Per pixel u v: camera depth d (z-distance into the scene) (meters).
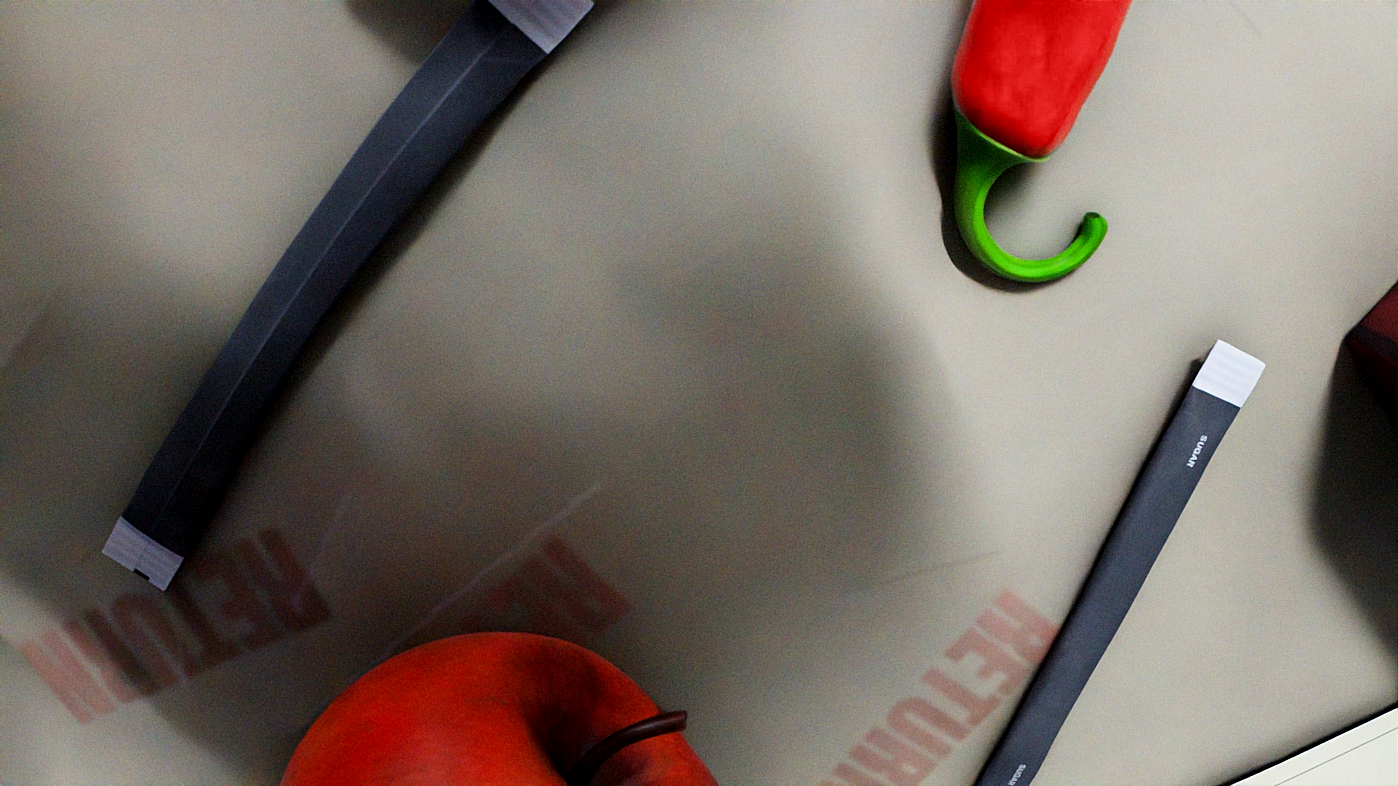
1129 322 0.146
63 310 0.104
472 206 0.114
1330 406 0.164
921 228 0.130
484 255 0.118
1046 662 0.183
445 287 0.119
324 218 0.104
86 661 0.136
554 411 0.134
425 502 0.138
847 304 0.135
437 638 0.152
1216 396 0.151
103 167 0.096
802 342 0.137
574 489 0.143
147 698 0.144
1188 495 0.162
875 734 0.188
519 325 0.125
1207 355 0.153
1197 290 0.145
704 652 0.167
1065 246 0.136
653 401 0.137
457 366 0.127
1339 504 0.179
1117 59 0.120
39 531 0.121
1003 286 0.138
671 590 0.158
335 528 0.136
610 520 0.148
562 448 0.138
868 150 0.122
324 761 0.110
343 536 0.137
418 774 0.106
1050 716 0.186
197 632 0.140
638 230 0.121
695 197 0.120
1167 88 0.123
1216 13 0.117
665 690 0.170
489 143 0.109
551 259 0.121
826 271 0.131
